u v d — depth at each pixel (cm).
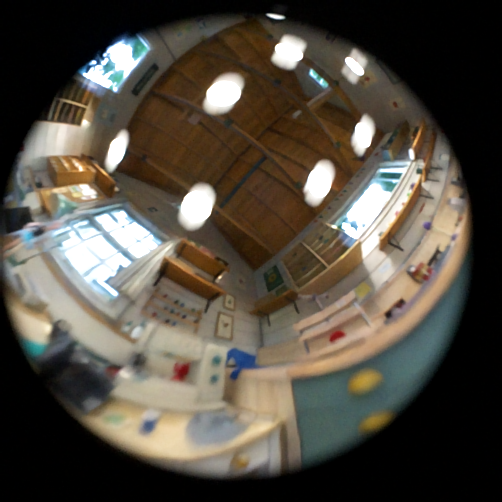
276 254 177.4
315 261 77.3
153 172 155.6
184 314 64.3
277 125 149.3
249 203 208.3
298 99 53.1
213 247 171.3
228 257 181.1
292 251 109.7
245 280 163.7
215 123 129.7
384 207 46.1
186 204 100.3
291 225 164.5
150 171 150.7
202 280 79.5
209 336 65.9
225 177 229.5
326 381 10.3
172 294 73.3
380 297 29.2
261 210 198.2
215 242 187.8
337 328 27.3
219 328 76.4
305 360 21.6
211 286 82.3
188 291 86.2
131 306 44.3
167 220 134.0
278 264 157.8
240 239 225.4
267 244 187.8
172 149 140.3
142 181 149.3
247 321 103.4
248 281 167.6
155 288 66.0
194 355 26.4
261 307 102.2
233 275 152.8
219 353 31.0
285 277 129.9
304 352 48.1
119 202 77.4
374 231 53.8
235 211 212.4
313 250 89.9
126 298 44.2
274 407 11.1
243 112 122.6
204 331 67.0
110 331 23.3
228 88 36.9
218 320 81.6
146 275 59.8
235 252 214.1
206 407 10.7
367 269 49.8
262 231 201.5
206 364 24.7
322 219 126.0
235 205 223.8
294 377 16.4
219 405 12.6
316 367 14.8
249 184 203.5
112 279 42.9
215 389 17.8
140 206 108.5
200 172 204.4
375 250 48.6
